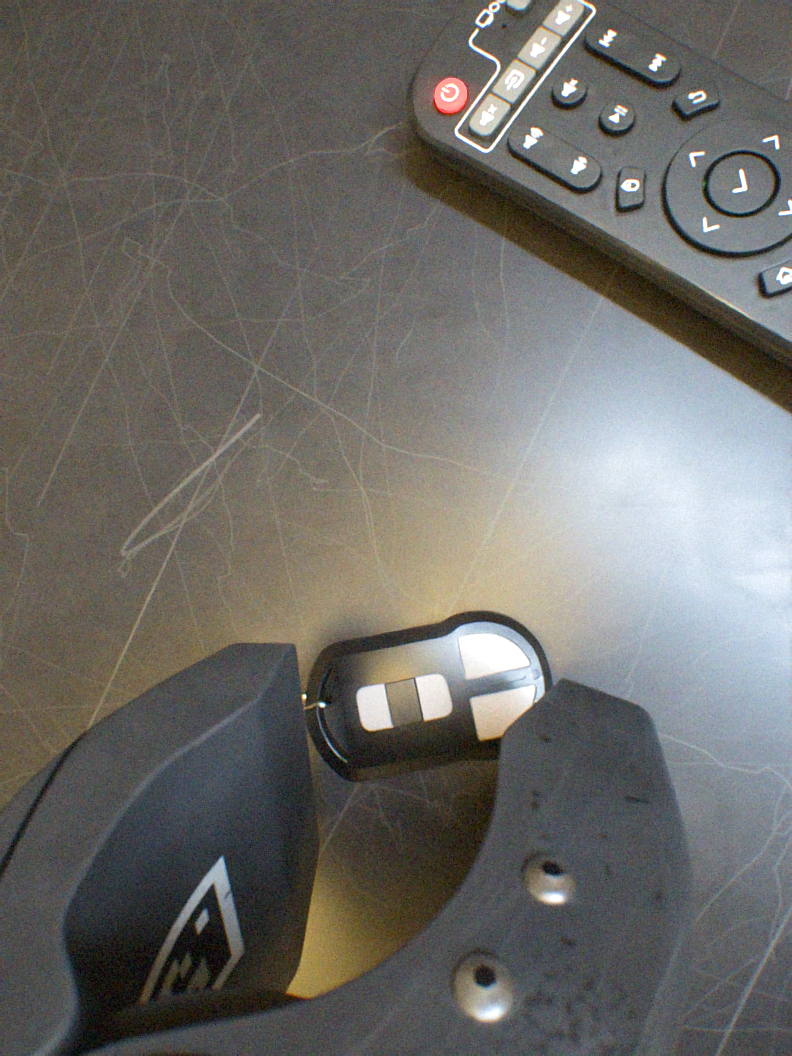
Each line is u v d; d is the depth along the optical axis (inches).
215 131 8.20
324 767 7.13
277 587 7.43
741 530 6.74
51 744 7.64
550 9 6.85
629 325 7.15
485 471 7.21
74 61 8.64
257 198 8.01
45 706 7.70
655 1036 2.53
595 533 6.96
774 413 6.82
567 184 6.57
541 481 7.11
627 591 6.85
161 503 7.76
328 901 6.96
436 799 6.91
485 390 7.31
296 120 8.04
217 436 7.74
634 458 6.98
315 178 7.92
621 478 6.98
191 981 4.36
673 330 7.07
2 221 8.54
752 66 7.25
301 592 7.38
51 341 8.23
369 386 7.52
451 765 6.92
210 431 7.76
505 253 7.45
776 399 6.83
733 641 6.64
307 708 6.40
